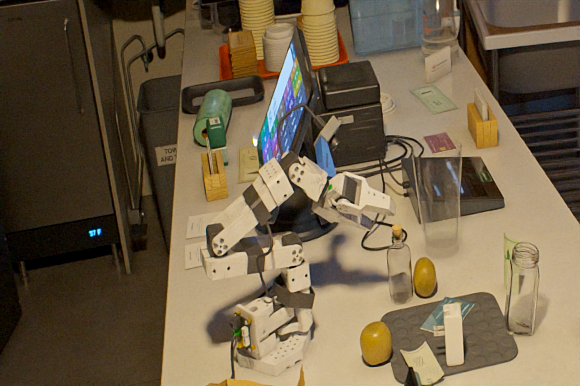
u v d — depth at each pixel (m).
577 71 3.158
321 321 1.510
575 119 4.166
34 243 3.600
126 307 3.531
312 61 2.457
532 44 3.029
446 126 2.107
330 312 1.529
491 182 1.826
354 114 1.934
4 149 3.455
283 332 1.437
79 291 3.643
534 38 3.023
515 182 1.866
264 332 1.399
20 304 3.489
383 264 1.641
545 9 3.565
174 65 4.139
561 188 4.107
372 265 1.641
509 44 3.019
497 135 2.001
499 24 3.559
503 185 1.858
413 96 2.263
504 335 1.443
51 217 3.575
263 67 2.477
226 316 1.537
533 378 1.361
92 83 3.488
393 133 2.093
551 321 1.474
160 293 3.597
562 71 3.151
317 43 2.440
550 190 1.830
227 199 1.878
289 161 1.367
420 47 2.545
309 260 1.667
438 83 2.323
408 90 2.296
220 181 1.869
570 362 1.386
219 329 1.508
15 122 3.436
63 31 3.381
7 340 3.400
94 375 3.198
